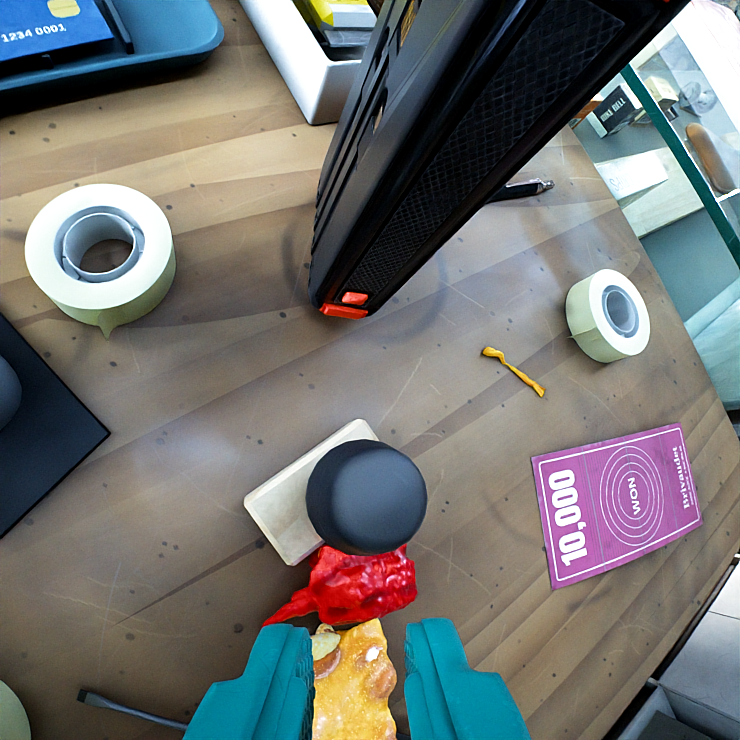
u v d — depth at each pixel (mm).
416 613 166
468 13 57
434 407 192
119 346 154
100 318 139
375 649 144
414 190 95
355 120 128
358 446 105
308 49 179
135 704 126
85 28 168
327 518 96
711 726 1067
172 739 126
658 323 267
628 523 210
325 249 147
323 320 185
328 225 148
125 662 128
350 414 178
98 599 131
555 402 217
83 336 150
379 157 95
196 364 162
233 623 143
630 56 59
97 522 137
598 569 197
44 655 120
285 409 170
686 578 221
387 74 97
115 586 133
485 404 202
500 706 55
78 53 172
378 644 147
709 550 234
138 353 156
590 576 195
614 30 53
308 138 207
